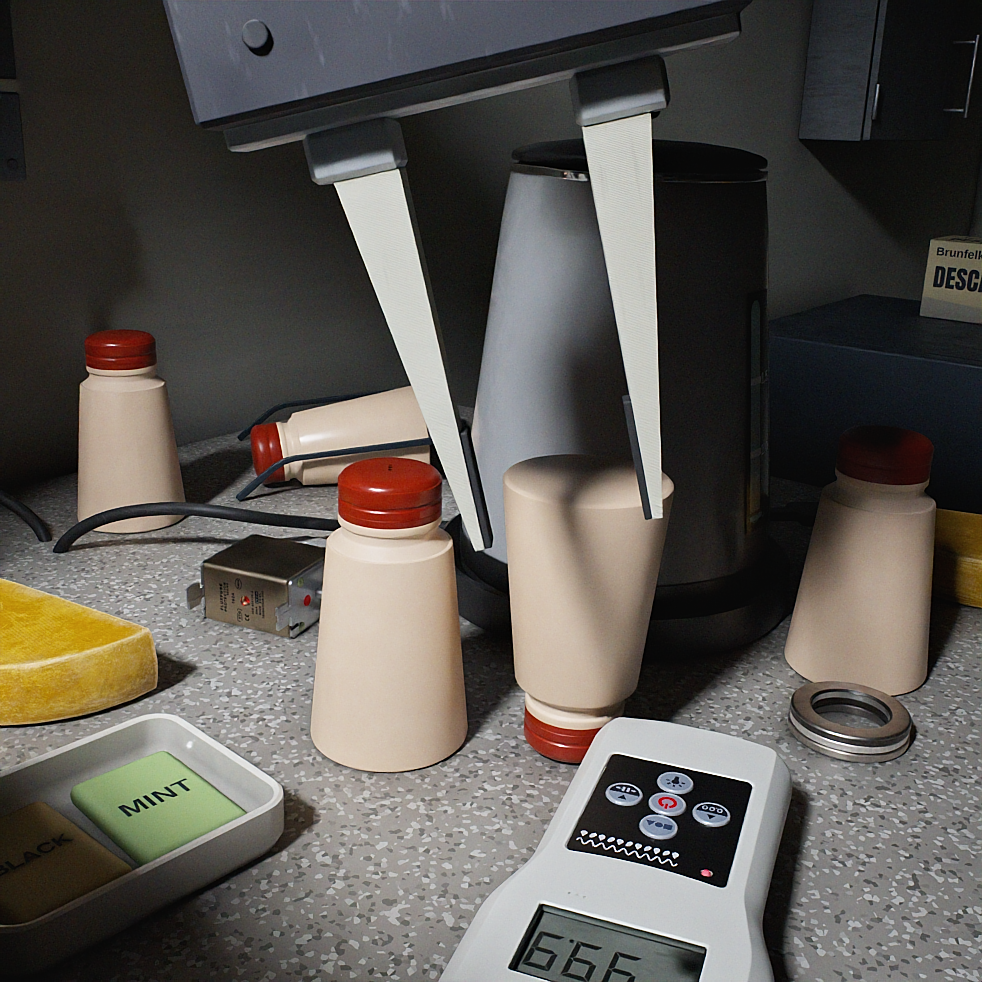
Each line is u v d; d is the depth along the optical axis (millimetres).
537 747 428
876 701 460
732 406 504
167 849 354
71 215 720
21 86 676
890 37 1473
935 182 2055
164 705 460
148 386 632
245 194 825
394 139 269
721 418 501
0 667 429
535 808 400
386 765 416
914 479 466
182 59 252
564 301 487
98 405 624
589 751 388
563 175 463
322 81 251
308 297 896
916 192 1985
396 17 246
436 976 321
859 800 410
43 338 723
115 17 714
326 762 424
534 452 509
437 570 408
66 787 393
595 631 398
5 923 324
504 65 262
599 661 403
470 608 537
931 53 1607
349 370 951
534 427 507
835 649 484
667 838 336
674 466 497
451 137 989
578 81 262
